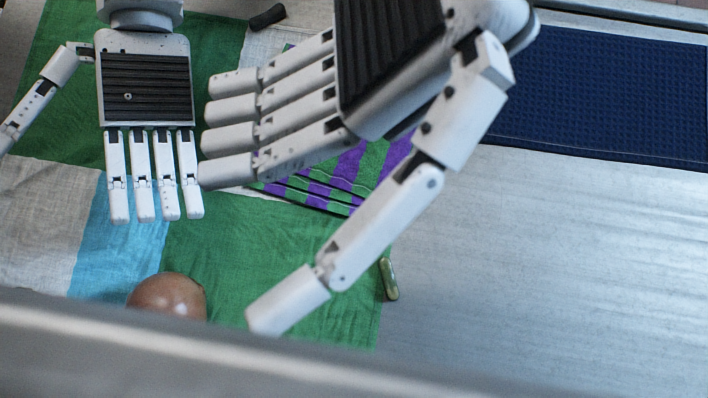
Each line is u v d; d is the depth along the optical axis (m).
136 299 0.460
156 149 0.459
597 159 0.558
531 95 0.570
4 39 0.587
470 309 0.526
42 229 0.542
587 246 0.539
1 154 0.395
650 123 0.564
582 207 0.548
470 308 0.527
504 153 0.559
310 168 0.539
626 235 0.541
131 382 0.055
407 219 0.182
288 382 0.055
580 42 0.583
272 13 0.581
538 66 0.577
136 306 0.457
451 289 0.530
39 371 0.055
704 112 0.566
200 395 0.055
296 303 0.179
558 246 0.539
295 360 0.056
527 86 0.572
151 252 0.537
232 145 0.263
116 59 0.441
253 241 0.539
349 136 0.231
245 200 0.548
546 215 0.546
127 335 0.056
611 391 0.510
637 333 0.521
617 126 0.563
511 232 0.542
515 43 0.193
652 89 0.572
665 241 0.540
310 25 0.590
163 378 0.055
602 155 0.557
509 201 0.549
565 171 0.555
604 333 0.521
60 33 0.587
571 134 0.561
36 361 0.055
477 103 0.171
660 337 0.521
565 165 0.557
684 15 0.577
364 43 0.219
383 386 0.055
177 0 0.433
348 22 0.235
